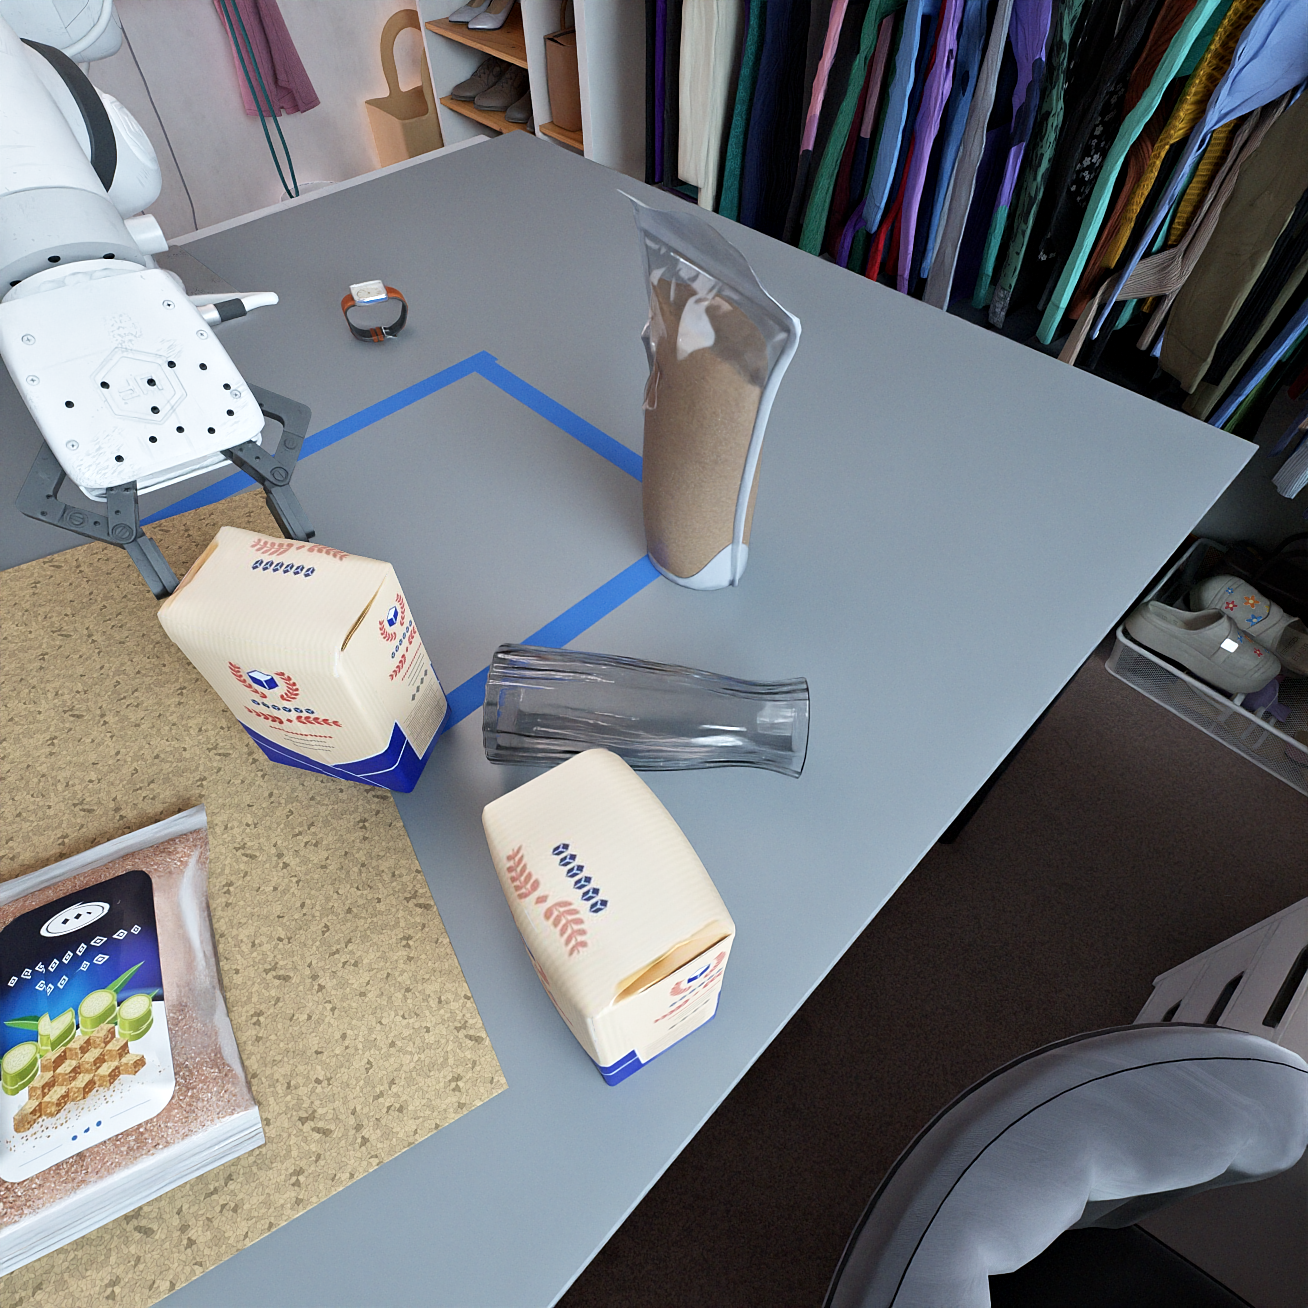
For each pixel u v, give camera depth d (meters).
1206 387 1.165
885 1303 0.476
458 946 0.457
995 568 0.646
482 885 0.480
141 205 0.487
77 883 0.449
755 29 1.395
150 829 0.484
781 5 1.350
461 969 0.448
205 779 0.519
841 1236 1.083
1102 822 1.465
